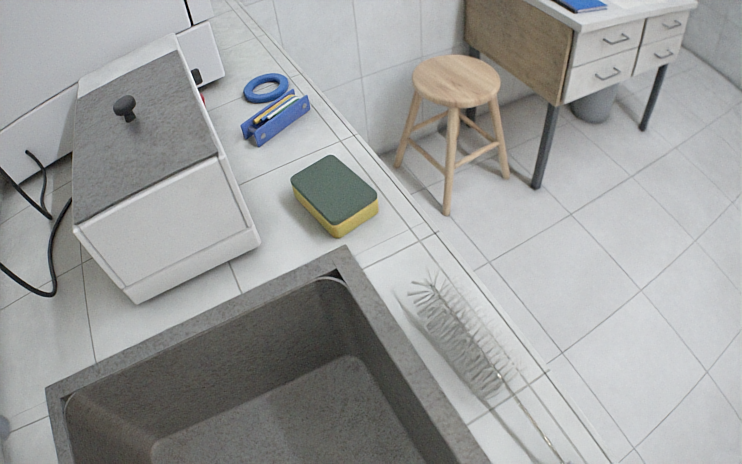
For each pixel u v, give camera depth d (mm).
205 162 405
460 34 1620
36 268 537
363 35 1435
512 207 1664
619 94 2072
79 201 386
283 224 547
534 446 365
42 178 663
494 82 1411
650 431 1094
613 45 1248
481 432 380
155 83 502
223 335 485
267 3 1193
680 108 1997
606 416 1153
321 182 540
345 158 608
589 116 1904
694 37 2295
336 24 1357
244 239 496
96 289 508
